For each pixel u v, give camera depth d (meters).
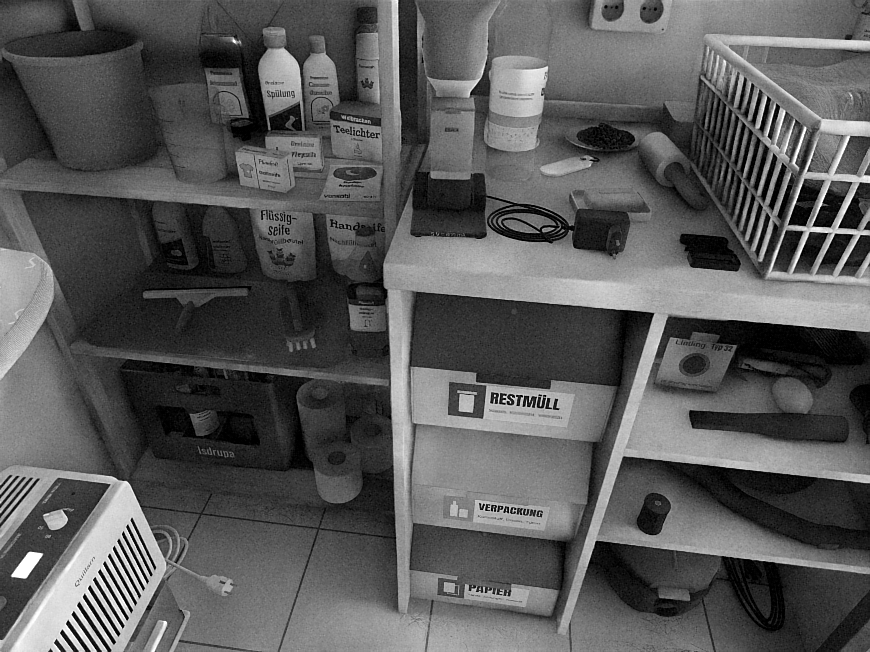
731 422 0.952
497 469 1.033
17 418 1.134
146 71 1.242
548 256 0.745
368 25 1.135
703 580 1.179
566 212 0.845
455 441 1.037
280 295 1.361
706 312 0.706
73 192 0.983
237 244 1.406
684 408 0.998
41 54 1.018
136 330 1.245
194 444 1.459
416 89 1.196
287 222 1.341
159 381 1.337
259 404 1.348
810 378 1.066
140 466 1.492
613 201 0.818
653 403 1.006
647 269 0.726
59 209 1.191
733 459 0.912
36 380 1.173
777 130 0.668
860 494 1.119
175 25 1.179
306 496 1.432
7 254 0.757
